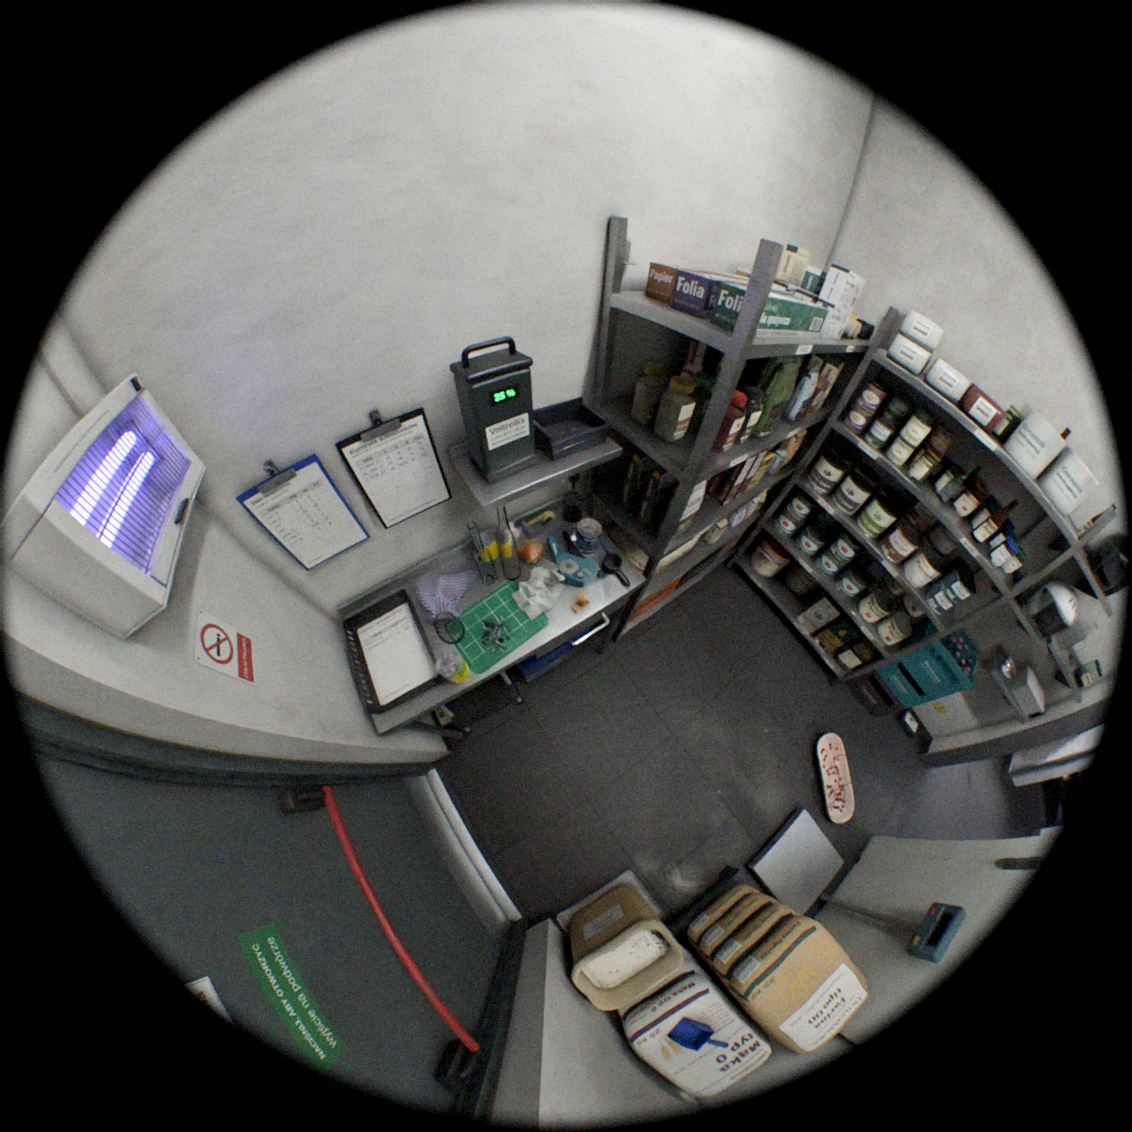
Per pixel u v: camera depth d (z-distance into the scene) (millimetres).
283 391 460
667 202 525
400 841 837
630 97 270
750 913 752
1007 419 490
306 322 399
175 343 256
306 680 653
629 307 648
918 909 447
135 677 201
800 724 1563
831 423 1122
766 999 372
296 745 525
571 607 1033
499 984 559
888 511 1076
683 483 820
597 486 1304
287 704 531
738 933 673
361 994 251
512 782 1441
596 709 1674
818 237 780
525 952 760
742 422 782
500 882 1137
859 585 1335
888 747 1389
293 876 377
